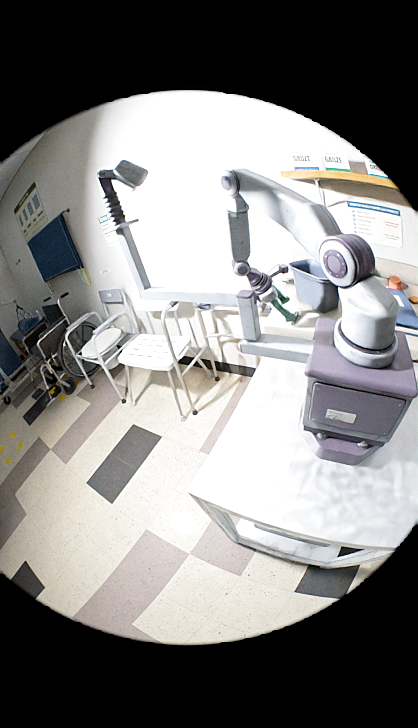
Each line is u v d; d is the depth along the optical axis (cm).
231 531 72.3
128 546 106.4
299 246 101.6
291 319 67.3
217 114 63.8
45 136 98.5
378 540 22.3
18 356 333.6
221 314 161.8
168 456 151.5
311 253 31.9
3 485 156.7
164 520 116.8
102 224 155.3
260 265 122.0
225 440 52.3
